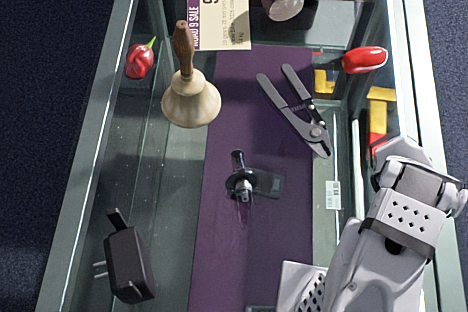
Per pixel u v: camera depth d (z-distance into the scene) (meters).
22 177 1.696
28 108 1.829
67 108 1.830
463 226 1.620
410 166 0.383
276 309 0.533
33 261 1.558
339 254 0.422
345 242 0.429
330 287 0.410
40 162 1.724
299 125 0.655
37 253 1.570
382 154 0.457
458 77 1.907
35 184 1.684
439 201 0.375
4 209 1.640
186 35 0.545
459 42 1.989
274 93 0.678
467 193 0.374
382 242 0.370
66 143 1.760
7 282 1.526
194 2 0.764
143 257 0.511
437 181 0.376
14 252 1.571
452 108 1.839
